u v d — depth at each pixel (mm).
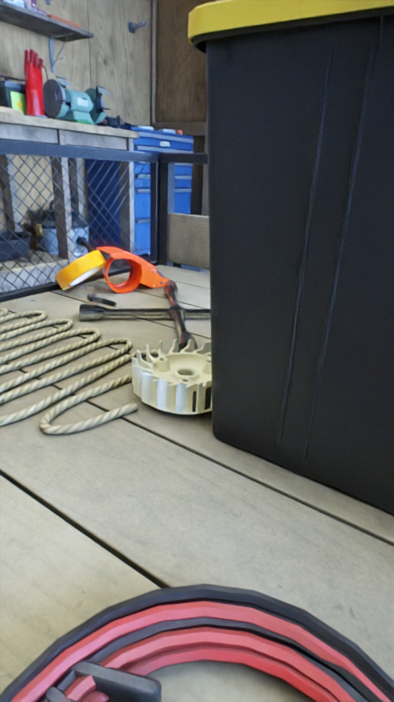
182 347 643
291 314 339
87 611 266
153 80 3188
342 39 253
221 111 312
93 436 439
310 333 336
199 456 417
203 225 1116
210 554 311
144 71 3116
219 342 393
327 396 348
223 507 355
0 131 1827
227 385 406
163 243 1203
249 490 376
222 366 401
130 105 3092
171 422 471
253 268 344
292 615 247
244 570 300
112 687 210
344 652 232
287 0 251
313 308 327
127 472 390
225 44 287
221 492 372
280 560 309
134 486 374
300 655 229
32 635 251
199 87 3029
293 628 237
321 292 318
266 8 259
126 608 241
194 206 3362
